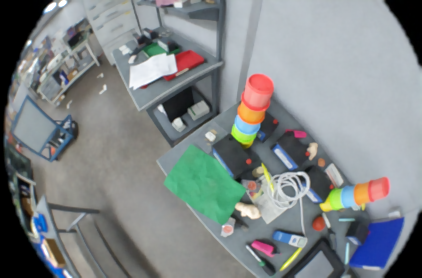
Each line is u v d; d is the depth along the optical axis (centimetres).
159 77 79.8
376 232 31.4
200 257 101.6
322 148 64.9
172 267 95.0
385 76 19.9
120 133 149.6
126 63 88.4
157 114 136.9
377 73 22.6
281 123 68.0
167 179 56.3
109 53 172.9
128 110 163.1
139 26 179.6
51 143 110.6
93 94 178.3
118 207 115.6
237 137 56.1
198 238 109.5
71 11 232.1
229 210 50.2
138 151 141.5
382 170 33.7
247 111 39.5
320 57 39.6
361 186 31.5
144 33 103.8
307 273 36.3
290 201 52.9
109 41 156.3
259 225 49.2
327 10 24.1
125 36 171.5
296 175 57.5
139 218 113.4
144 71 81.7
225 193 54.5
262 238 46.9
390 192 29.6
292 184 54.6
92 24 109.2
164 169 57.7
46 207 39.3
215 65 84.7
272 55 57.8
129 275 83.5
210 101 149.7
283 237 44.6
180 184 55.4
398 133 22.0
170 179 56.1
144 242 103.6
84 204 110.5
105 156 137.1
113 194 120.6
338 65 35.2
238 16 54.7
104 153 138.5
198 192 54.4
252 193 54.5
